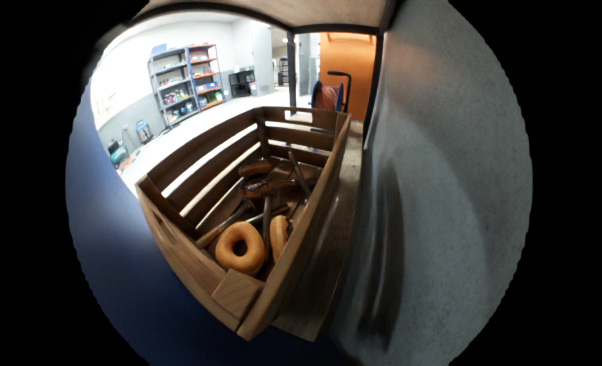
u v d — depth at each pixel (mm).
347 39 615
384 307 119
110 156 873
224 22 1906
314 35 2066
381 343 72
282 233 181
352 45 636
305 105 2046
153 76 1152
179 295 81
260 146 461
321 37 667
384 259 194
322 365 62
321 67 848
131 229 91
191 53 1805
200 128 1566
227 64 2967
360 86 835
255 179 368
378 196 362
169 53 1234
